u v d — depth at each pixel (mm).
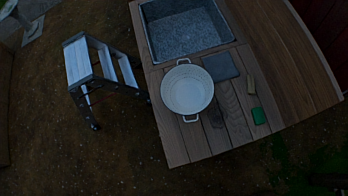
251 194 1496
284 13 576
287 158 1552
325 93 493
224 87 919
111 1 2367
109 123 1832
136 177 1648
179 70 901
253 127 846
